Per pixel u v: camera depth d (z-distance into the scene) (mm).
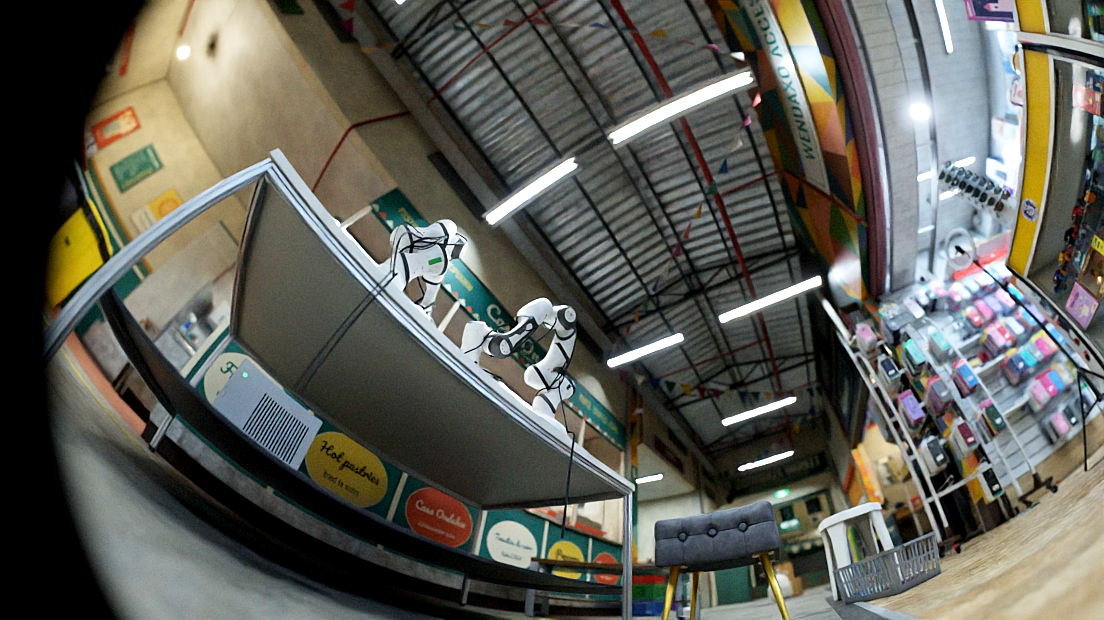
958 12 857
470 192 3263
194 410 275
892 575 652
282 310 698
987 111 1386
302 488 441
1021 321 1406
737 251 4022
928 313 2178
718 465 9003
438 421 1085
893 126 1540
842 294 3217
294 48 1096
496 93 3139
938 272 2341
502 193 3919
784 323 5619
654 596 2811
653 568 1868
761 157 3578
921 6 986
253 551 311
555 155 3793
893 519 3068
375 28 2024
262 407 478
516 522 2283
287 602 192
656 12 2476
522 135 3553
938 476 1670
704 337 6219
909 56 1347
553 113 3471
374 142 2041
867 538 1242
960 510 1309
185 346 1049
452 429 1120
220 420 252
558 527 2682
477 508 1821
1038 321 739
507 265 3539
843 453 5611
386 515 1387
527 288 3771
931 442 1284
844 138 1730
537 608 2016
